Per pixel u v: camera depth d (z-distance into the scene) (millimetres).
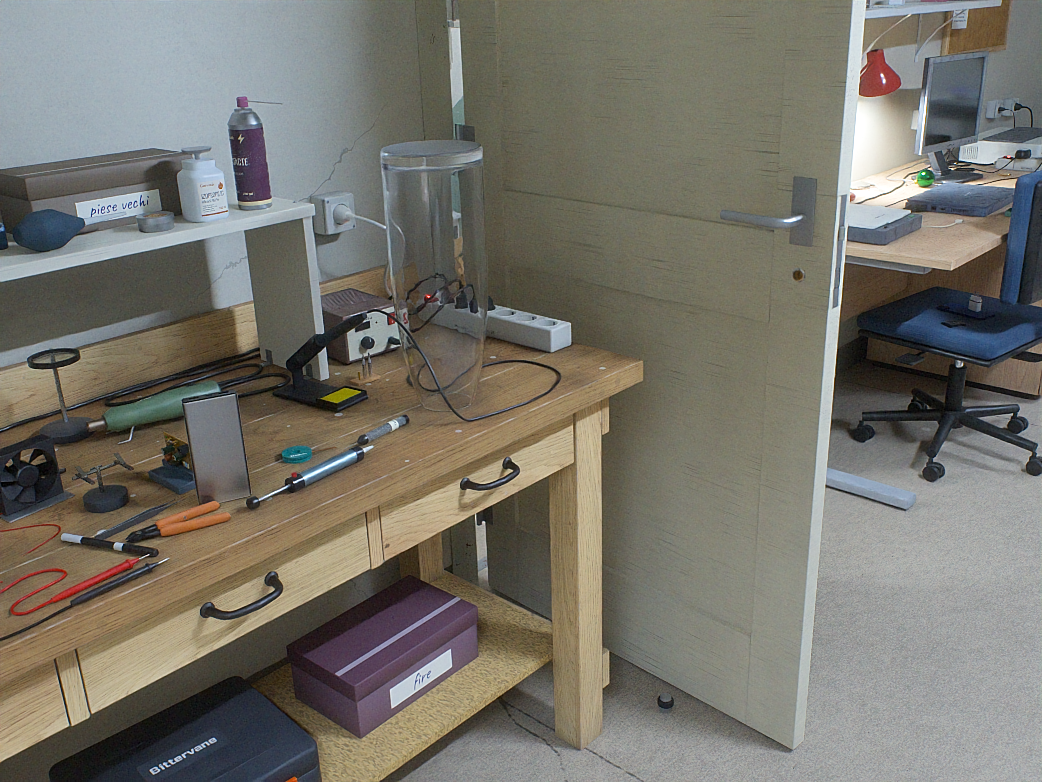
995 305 3202
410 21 2043
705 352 1901
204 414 1289
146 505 1339
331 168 1983
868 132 3654
